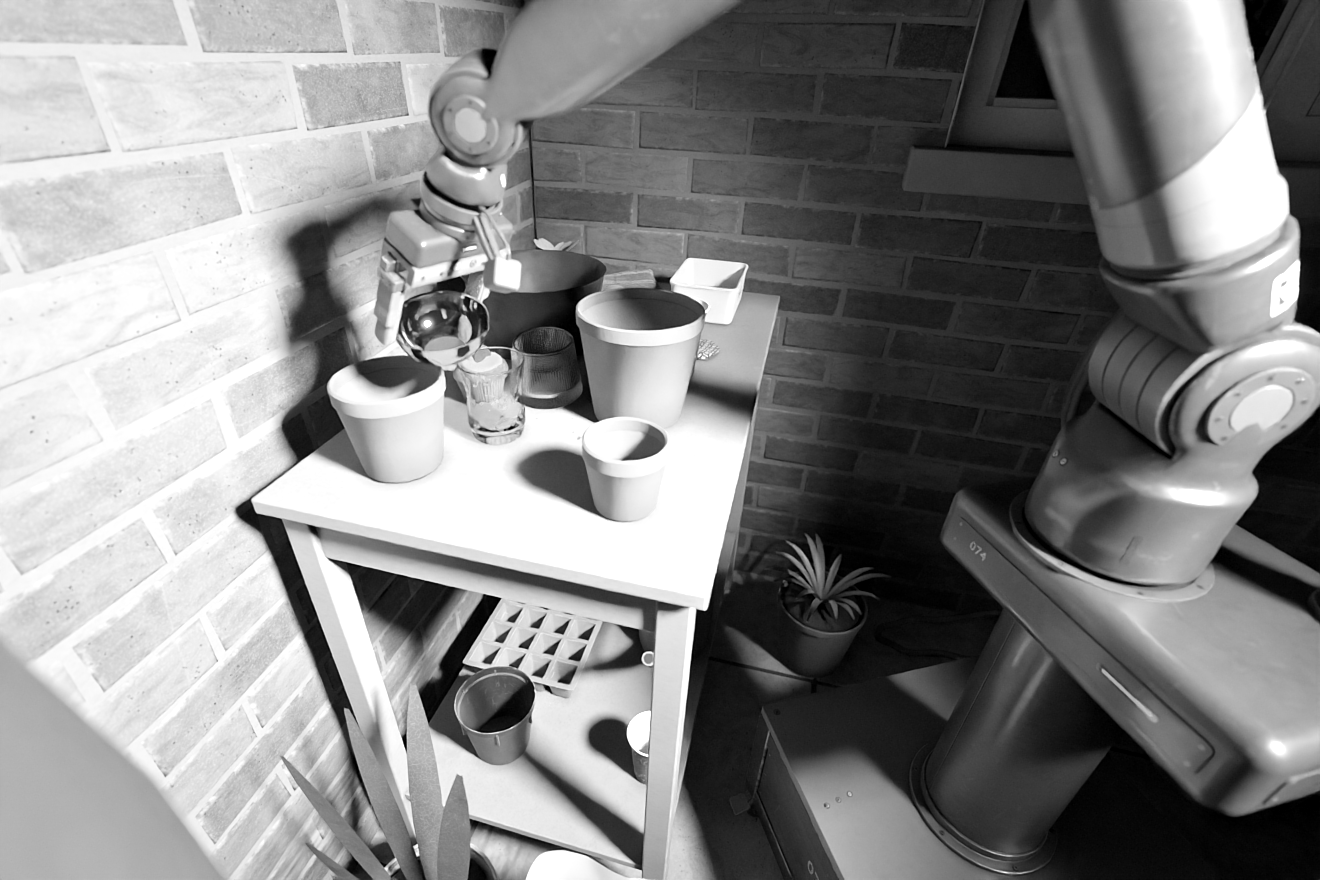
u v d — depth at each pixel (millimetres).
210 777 736
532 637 1232
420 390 730
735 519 1550
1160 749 501
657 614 616
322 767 941
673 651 639
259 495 669
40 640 534
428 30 907
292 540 706
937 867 837
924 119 1093
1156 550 536
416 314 665
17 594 515
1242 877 1122
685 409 861
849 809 899
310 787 708
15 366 486
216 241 633
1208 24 361
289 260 728
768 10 1067
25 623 521
